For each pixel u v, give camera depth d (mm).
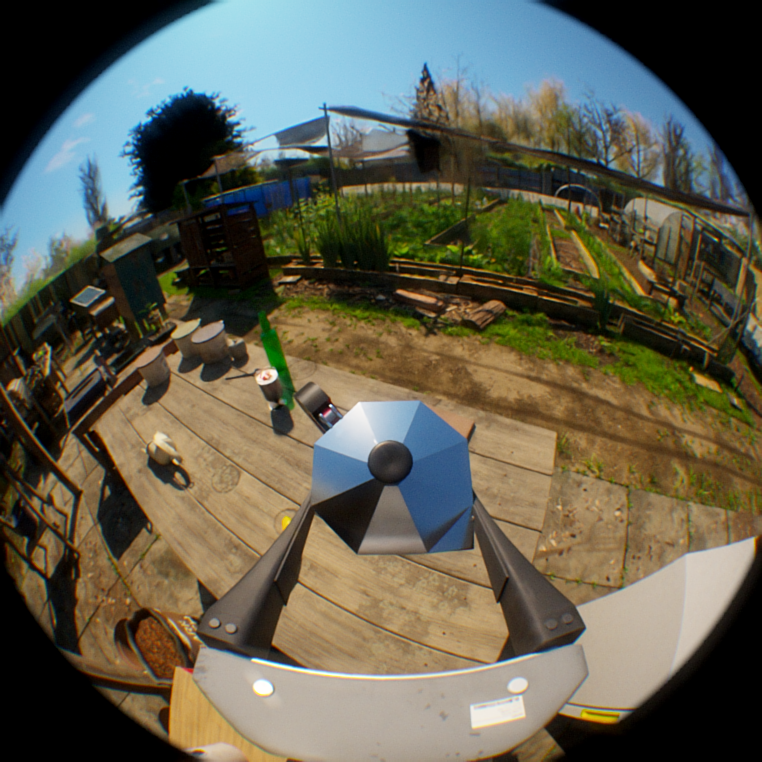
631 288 3155
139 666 454
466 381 2043
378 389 889
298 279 3888
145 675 357
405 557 511
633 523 1025
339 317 2934
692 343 1893
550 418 1704
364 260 3493
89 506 1288
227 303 3696
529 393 1889
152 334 1734
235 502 620
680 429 1380
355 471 152
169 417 866
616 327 2463
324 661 346
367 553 137
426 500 144
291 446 747
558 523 1169
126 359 1597
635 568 832
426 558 502
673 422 1444
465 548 134
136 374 1500
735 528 549
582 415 1675
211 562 496
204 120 10313
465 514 143
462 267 3316
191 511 594
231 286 4255
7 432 1639
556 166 11915
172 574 1054
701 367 1815
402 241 4495
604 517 1117
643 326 2256
